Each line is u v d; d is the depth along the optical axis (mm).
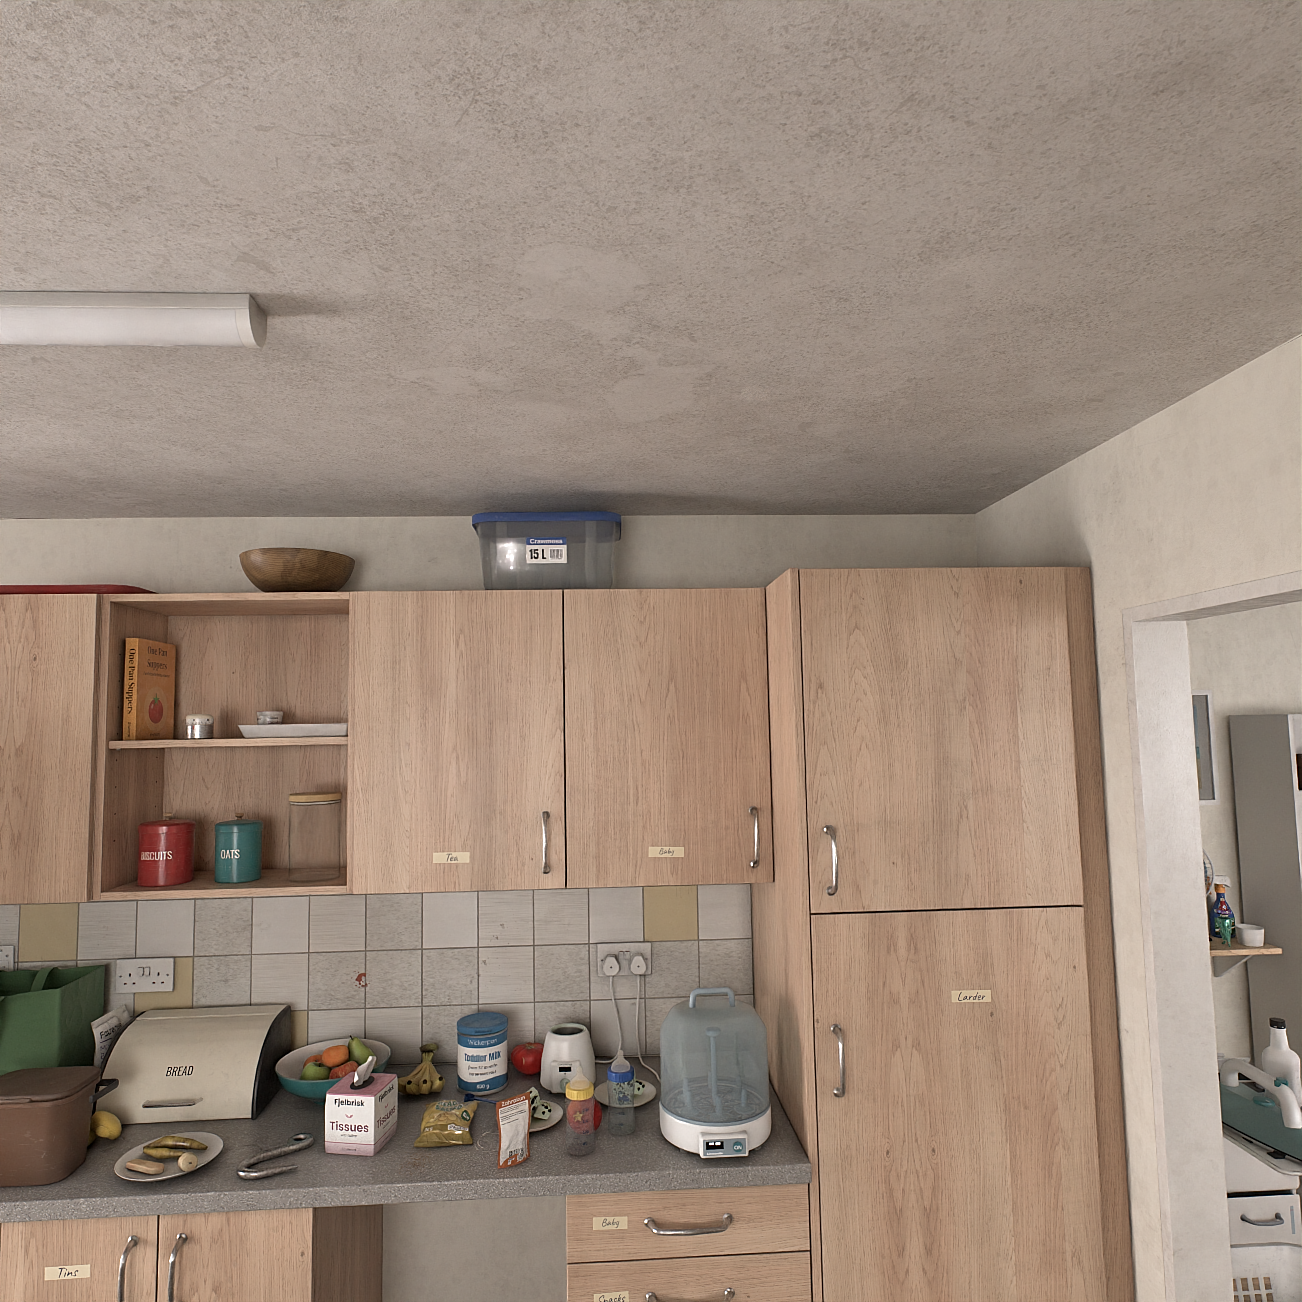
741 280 1155
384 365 1405
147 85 788
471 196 962
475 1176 1714
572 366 1422
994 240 1070
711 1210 1748
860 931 1811
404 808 2028
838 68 783
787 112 838
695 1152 1770
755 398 1577
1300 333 1348
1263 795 3129
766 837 2070
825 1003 1794
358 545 2394
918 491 2241
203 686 2320
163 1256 1684
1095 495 1902
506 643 2073
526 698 2065
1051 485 2083
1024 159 915
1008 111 842
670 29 736
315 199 962
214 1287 1684
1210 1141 1703
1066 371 1479
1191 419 1596
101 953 2264
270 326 1262
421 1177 1714
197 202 964
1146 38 755
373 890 2009
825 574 1870
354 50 752
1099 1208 1791
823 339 1338
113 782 2054
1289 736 3008
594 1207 1736
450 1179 1704
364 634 2056
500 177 930
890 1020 1799
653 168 919
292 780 2313
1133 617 1775
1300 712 3331
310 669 2339
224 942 2284
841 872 1819
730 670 2098
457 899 2326
